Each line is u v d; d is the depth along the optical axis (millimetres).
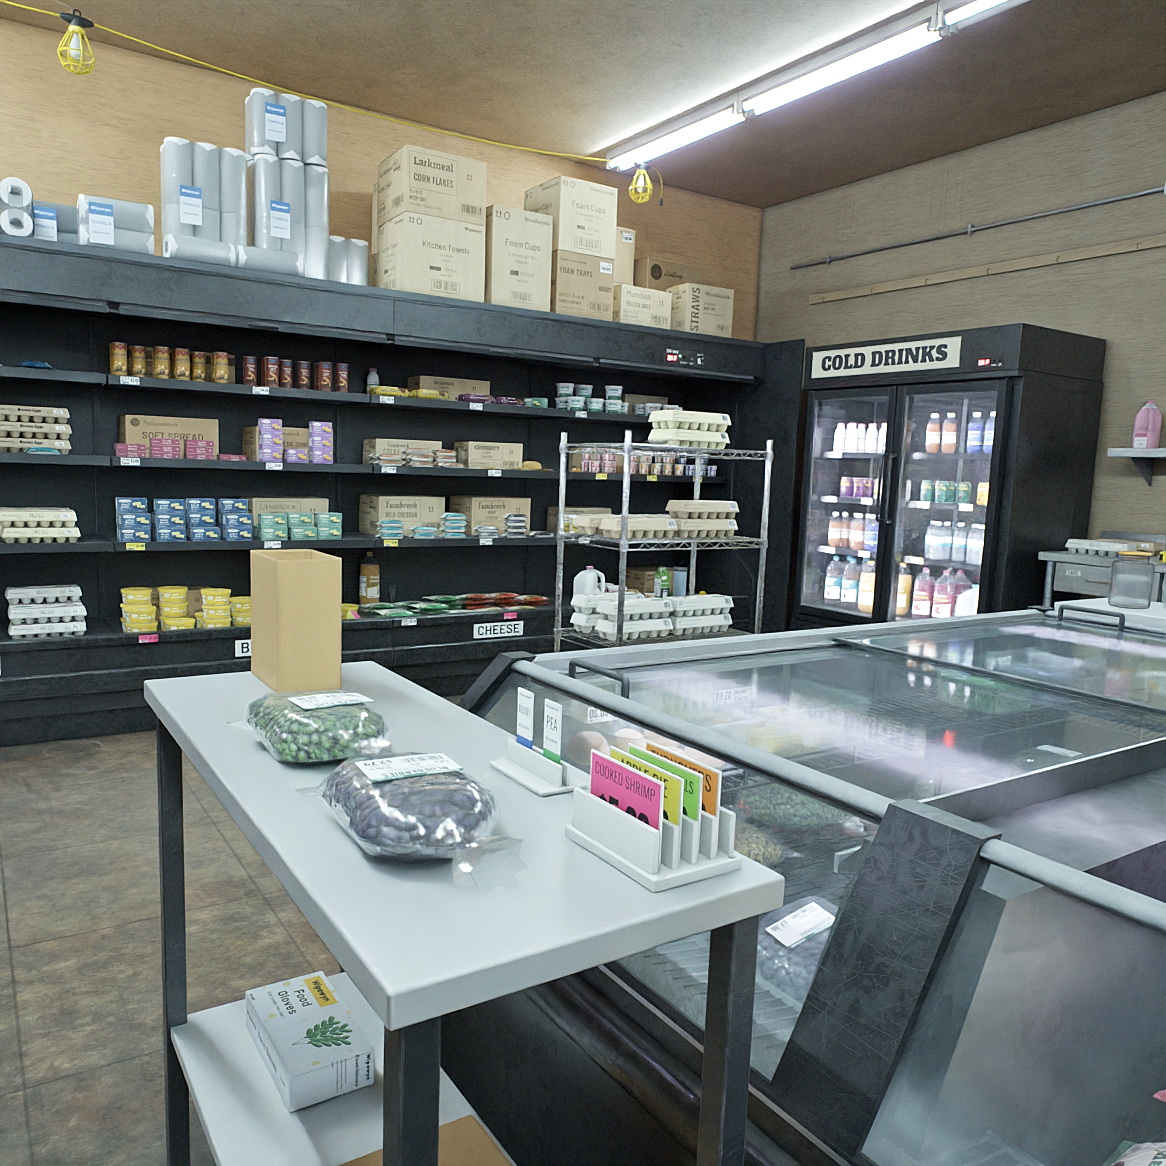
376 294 4463
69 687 3918
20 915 2480
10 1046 1936
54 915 2486
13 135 4424
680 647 1885
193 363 4437
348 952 686
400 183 4560
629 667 1808
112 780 3521
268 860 865
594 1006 1173
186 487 4822
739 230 6907
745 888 798
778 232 6877
